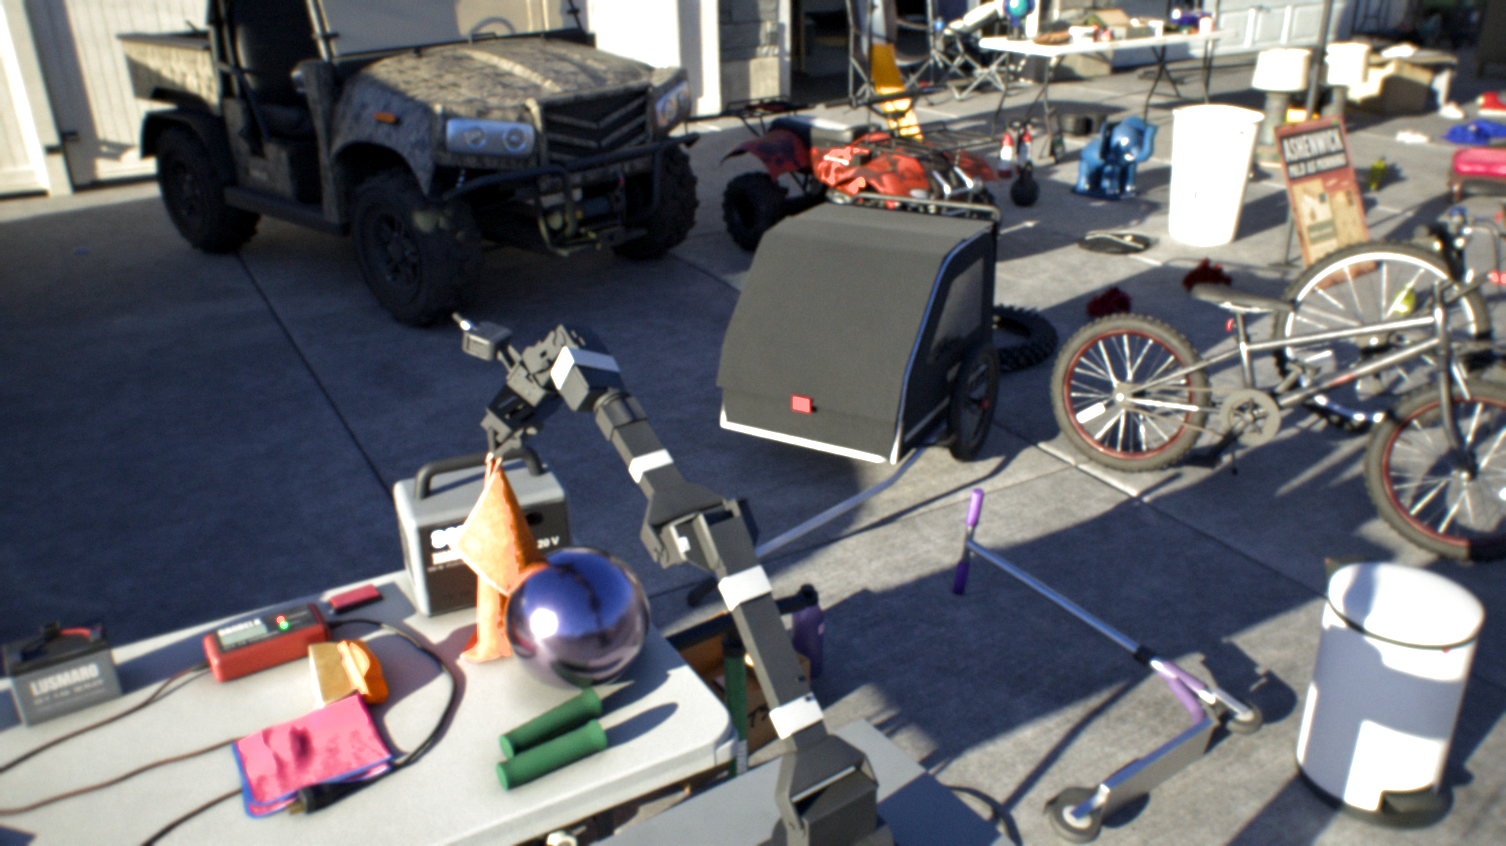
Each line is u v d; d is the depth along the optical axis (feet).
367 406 14.104
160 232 22.001
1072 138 28.869
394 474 12.392
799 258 11.798
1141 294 17.506
